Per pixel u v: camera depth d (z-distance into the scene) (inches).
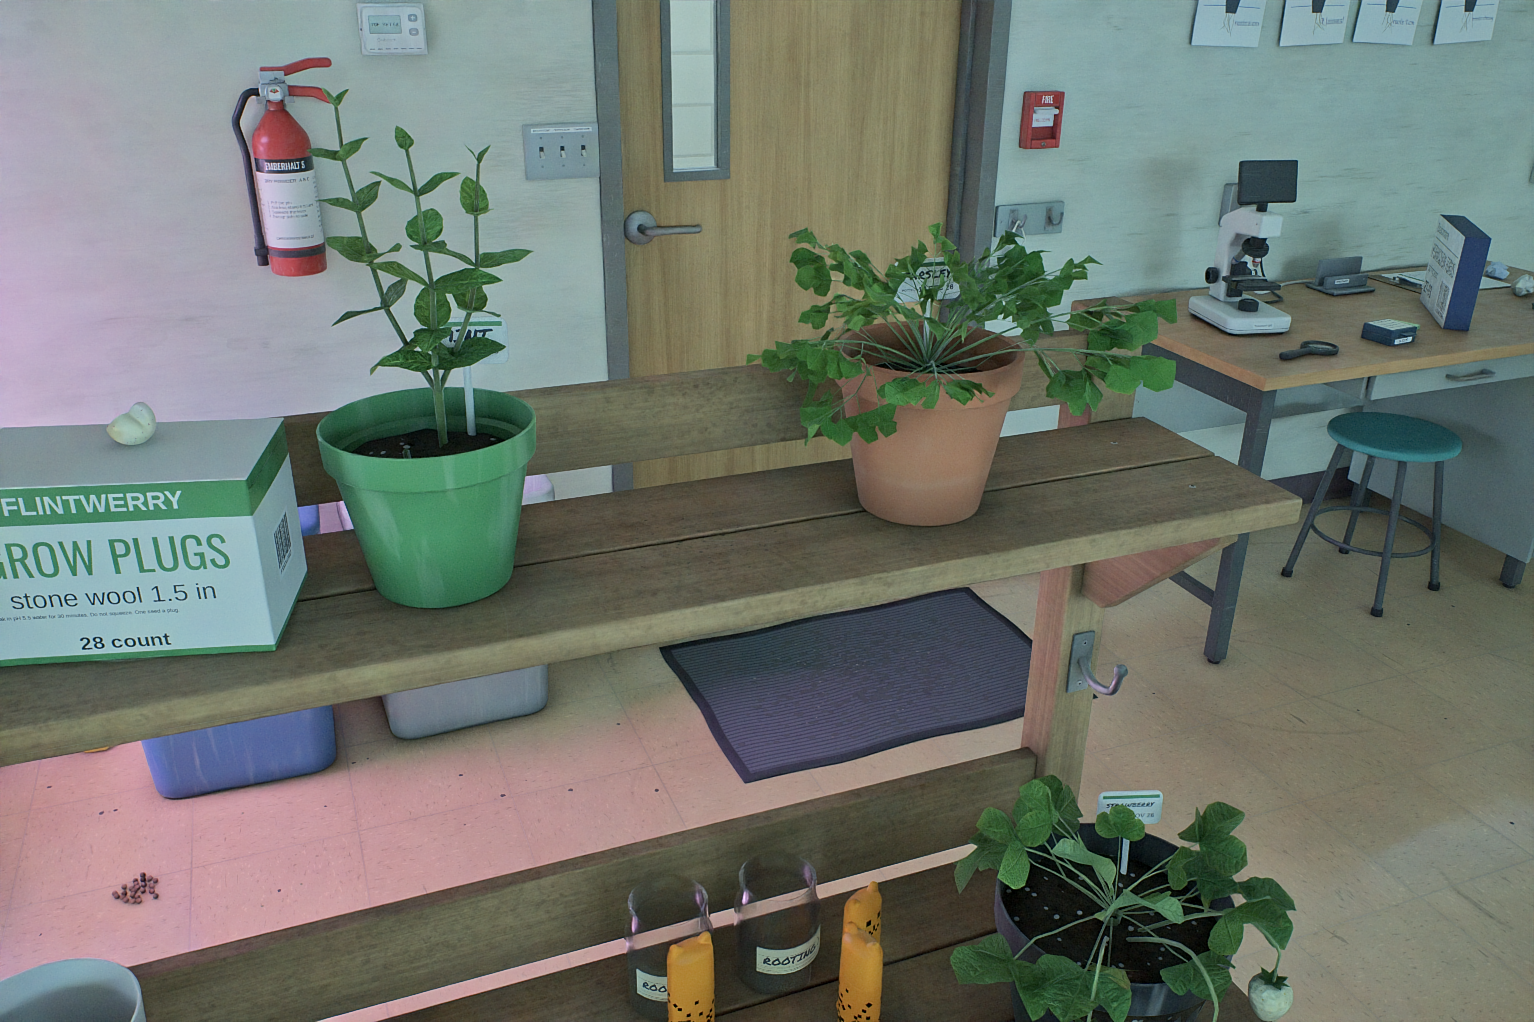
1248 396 111.99
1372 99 137.41
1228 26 126.10
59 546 24.58
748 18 112.54
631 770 104.96
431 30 98.98
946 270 33.17
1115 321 31.29
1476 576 140.06
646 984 37.71
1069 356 39.05
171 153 95.47
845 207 123.42
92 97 92.11
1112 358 29.44
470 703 109.01
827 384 36.14
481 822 98.48
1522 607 133.50
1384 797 102.95
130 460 25.31
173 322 100.18
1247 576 139.31
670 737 109.42
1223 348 115.89
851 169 122.08
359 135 99.98
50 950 85.41
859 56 117.89
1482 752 108.98
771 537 31.59
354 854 94.82
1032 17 118.16
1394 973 85.12
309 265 98.04
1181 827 99.06
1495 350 117.48
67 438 26.38
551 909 39.85
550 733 109.74
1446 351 115.97
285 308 102.99
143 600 25.29
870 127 121.11
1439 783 104.80
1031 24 118.40
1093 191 128.35
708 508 33.18
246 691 24.91
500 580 28.59
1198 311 124.52
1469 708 115.36
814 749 107.82
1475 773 106.16
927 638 125.50
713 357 124.36
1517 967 85.78
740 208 119.31
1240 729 111.73
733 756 106.73
